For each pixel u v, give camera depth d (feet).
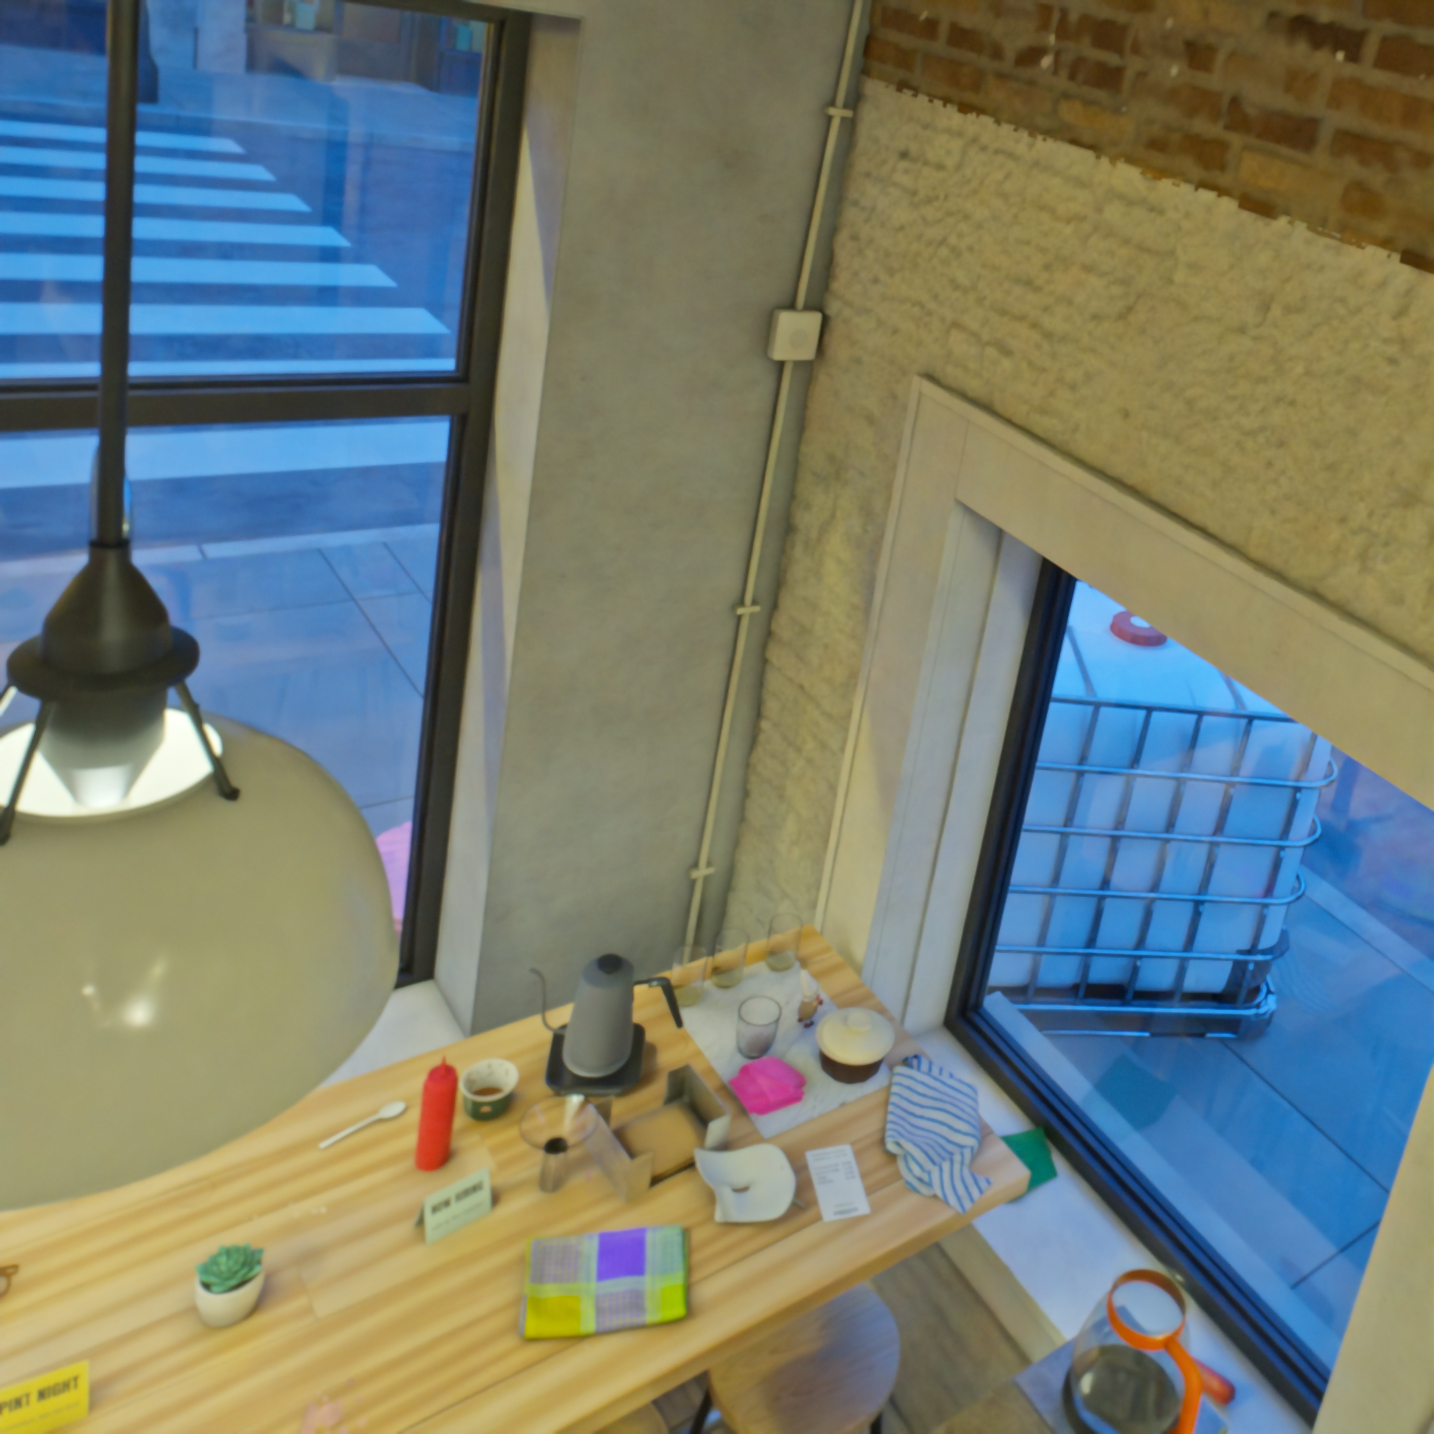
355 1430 6.242
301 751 5.239
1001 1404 5.829
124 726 4.552
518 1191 7.537
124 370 4.337
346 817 5.114
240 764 4.871
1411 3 6.519
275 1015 4.565
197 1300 6.484
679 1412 10.088
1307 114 7.008
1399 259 6.628
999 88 8.682
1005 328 8.710
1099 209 8.138
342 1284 6.854
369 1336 6.645
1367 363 6.788
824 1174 8.052
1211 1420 5.973
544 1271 7.081
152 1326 6.480
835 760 10.294
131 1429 6.058
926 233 9.290
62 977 4.174
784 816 10.849
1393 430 6.669
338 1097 7.857
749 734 11.111
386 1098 7.918
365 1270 6.945
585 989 8.125
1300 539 7.108
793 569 10.640
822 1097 8.582
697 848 11.145
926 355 9.350
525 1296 6.913
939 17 9.143
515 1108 8.037
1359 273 6.815
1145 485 7.925
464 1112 7.939
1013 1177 8.322
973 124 8.905
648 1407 7.620
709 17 8.923
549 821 10.136
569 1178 7.679
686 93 8.989
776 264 9.850
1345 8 6.800
